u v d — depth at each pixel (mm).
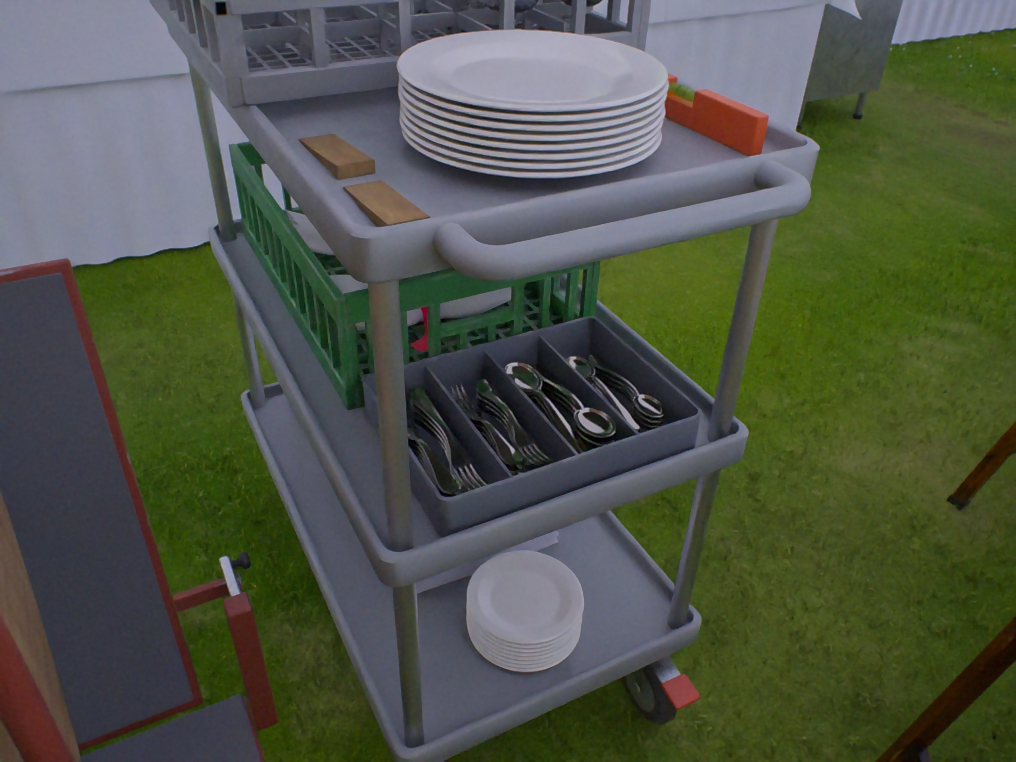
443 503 838
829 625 1471
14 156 2187
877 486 1767
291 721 1297
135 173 2352
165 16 1082
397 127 861
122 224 2418
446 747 1049
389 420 745
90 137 2259
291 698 1329
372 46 999
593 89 771
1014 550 1628
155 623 1001
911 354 2173
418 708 1007
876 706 1330
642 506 1701
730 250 2643
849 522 1679
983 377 2106
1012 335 2272
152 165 2371
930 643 1446
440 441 973
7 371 814
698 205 680
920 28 4780
